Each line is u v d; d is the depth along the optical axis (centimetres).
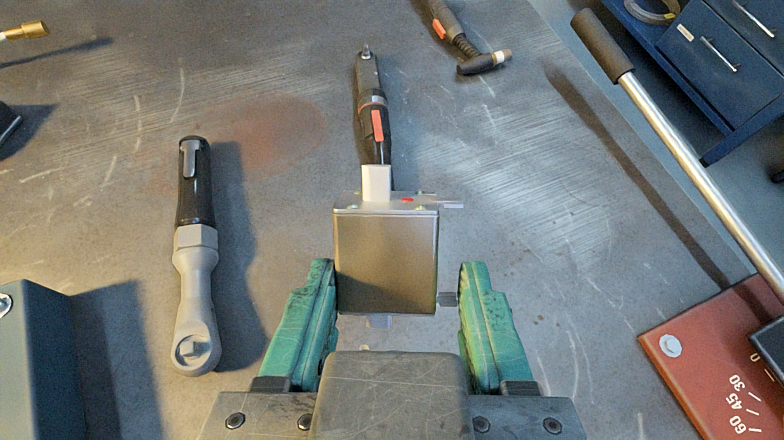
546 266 44.3
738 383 39.3
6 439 28.6
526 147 51.1
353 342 39.1
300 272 41.7
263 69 53.0
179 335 34.8
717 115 149.0
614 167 50.9
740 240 42.2
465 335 16.7
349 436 7.5
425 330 40.2
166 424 34.9
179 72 51.6
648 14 166.4
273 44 55.1
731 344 41.0
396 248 17.1
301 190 45.8
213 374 36.9
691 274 45.4
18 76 49.3
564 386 39.0
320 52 55.1
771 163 164.8
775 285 40.5
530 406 10.5
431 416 7.8
